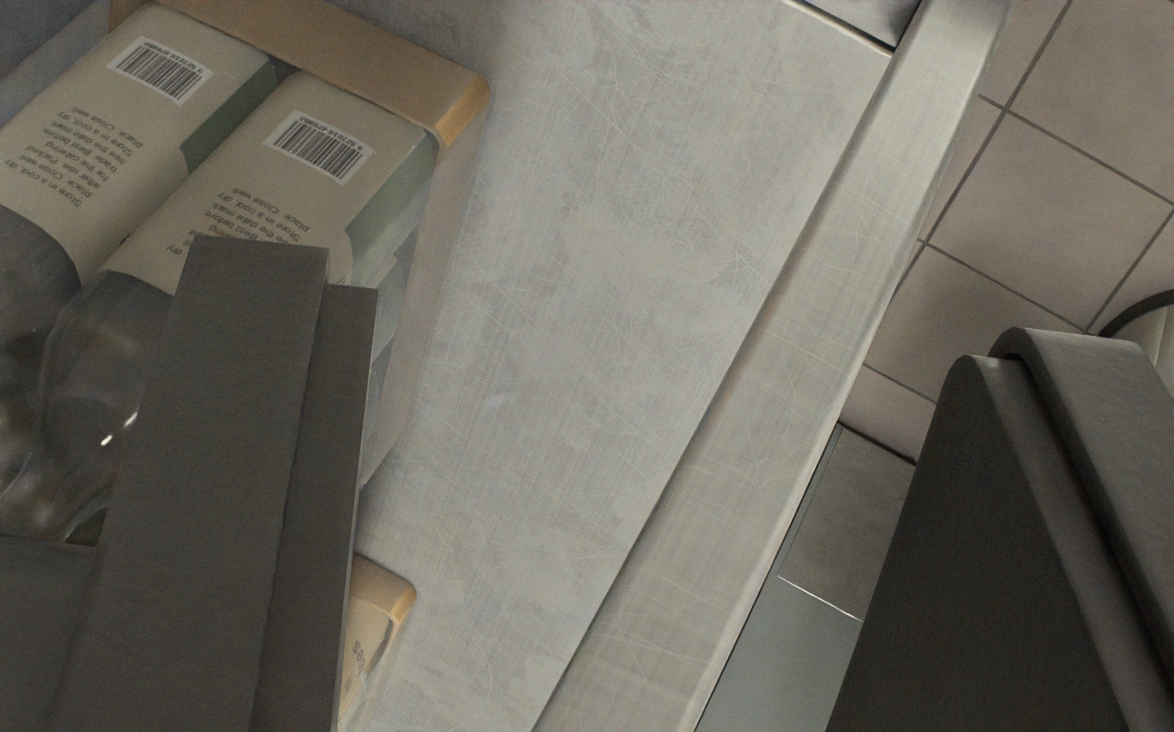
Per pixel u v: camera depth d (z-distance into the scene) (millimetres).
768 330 390
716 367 651
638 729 313
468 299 684
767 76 553
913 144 452
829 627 1761
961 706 60
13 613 53
